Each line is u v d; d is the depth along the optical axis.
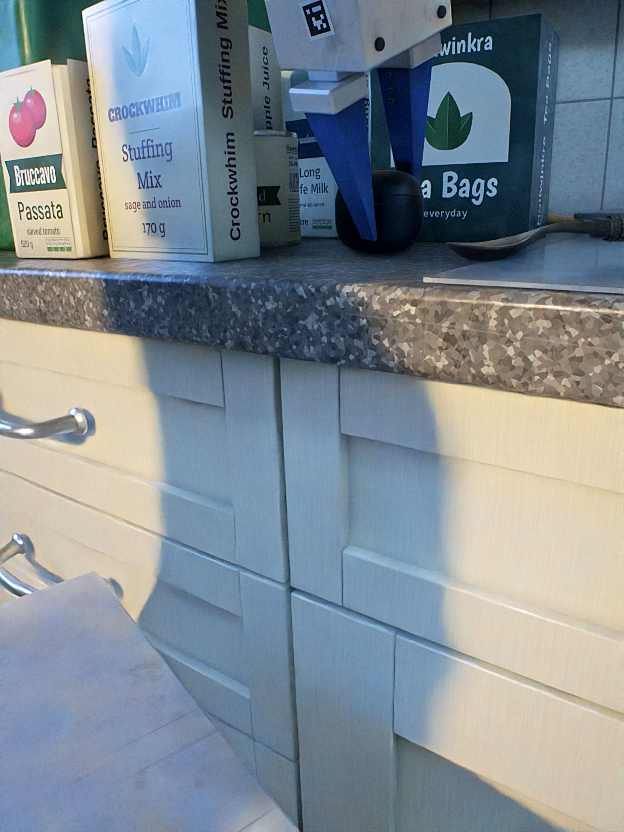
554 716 0.283
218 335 0.310
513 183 0.434
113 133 0.401
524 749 0.299
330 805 0.404
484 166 0.440
